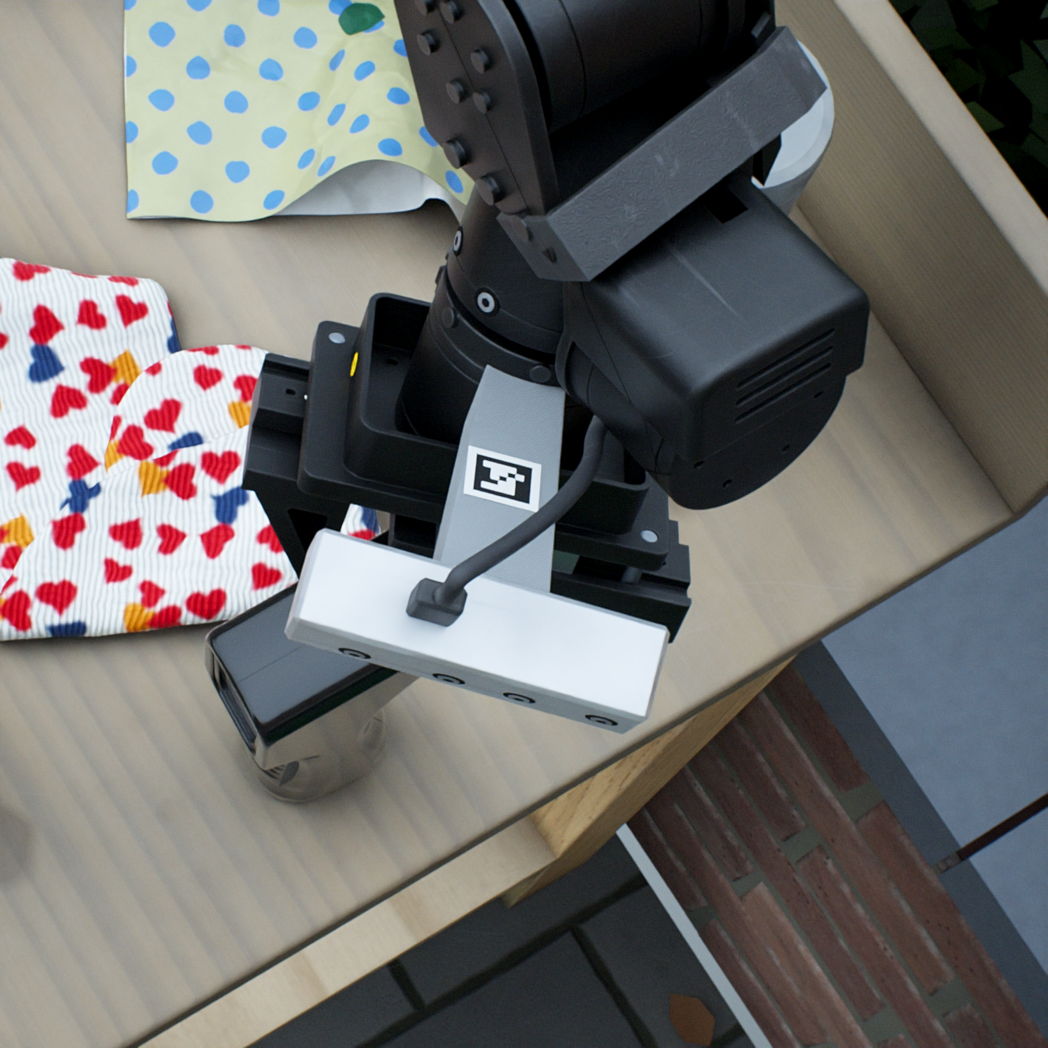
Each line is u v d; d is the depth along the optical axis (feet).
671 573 2.629
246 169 3.482
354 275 3.459
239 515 3.274
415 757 3.267
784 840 5.154
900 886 4.730
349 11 3.561
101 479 3.319
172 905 3.174
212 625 3.288
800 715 4.766
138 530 3.269
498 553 2.116
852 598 3.403
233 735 3.248
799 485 3.443
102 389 3.346
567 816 5.125
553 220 2.197
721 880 5.579
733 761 5.161
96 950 3.146
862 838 4.806
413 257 3.478
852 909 4.996
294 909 3.190
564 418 2.493
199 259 3.440
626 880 5.939
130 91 3.497
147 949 3.153
